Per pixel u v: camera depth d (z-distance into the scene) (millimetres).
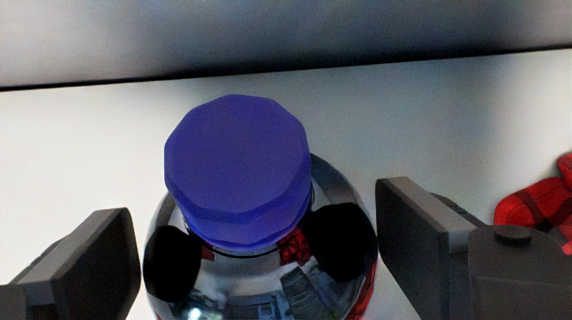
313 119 267
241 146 65
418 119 266
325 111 270
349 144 258
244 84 282
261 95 278
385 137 260
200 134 67
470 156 252
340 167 250
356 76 284
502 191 241
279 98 276
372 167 250
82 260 73
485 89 277
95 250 79
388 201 96
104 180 249
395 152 255
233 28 267
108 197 243
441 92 276
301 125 68
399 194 89
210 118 68
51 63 281
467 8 269
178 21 259
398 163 251
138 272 103
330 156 254
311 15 264
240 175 63
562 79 279
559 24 289
